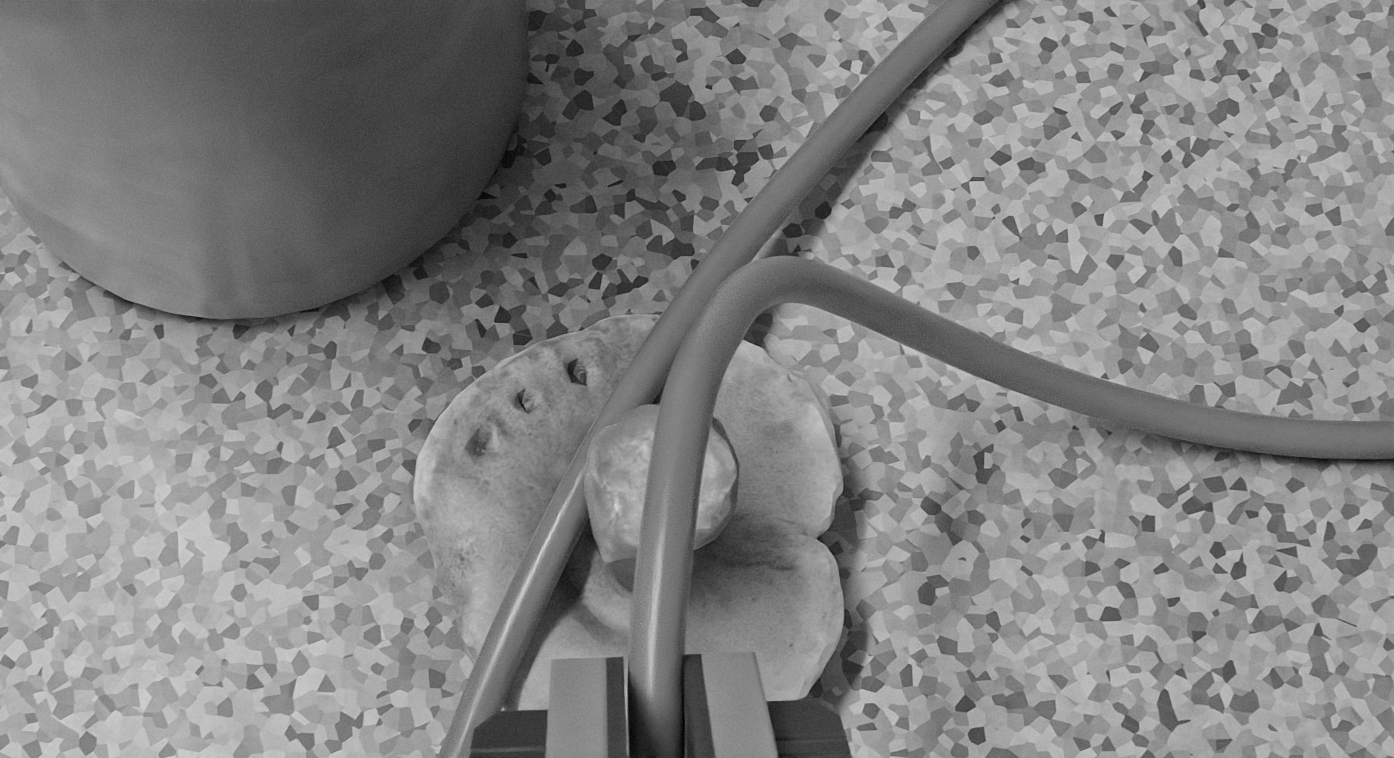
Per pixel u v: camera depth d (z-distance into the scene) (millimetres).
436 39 286
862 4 346
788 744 208
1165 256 330
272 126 277
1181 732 305
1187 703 306
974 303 328
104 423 324
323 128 283
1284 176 334
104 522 319
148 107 267
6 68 263
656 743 216
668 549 220
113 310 330
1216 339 325
